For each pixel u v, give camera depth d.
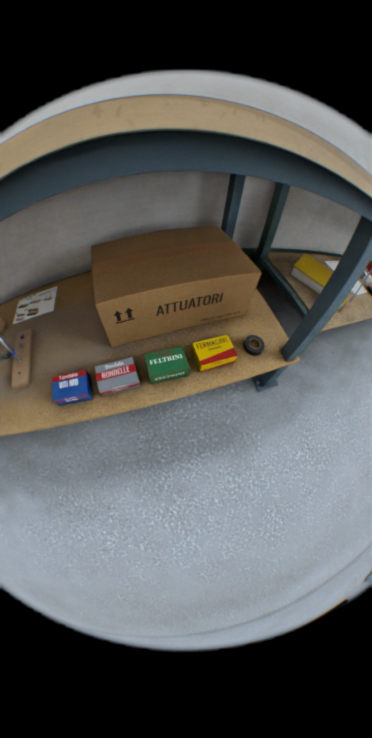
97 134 0.057
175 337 0.701
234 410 0.824
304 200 0.767
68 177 0.110
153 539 0.567
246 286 0.627
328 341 1.020
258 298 0.813
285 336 0.733
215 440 0.765
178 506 0.640
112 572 0.460
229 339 0.655
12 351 0.548
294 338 0.610
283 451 0.748
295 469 0.711
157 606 0.363
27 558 0.377
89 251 0.789
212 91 0.176
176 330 0.712
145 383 0.622
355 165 0.077
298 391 0.873
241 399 0.846
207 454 0.739
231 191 0.637
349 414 0.824
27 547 0.422
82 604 0.278
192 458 0.730
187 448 0.747
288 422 0.806
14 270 0.680
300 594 0.333
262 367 0.668
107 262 0.576
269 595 0.379
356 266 0.318
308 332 0.542
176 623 0.278
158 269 0.565
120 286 0.527
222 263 0.595
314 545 0.518
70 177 0.111
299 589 0.363
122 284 0.531
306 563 0.466
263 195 0.739
